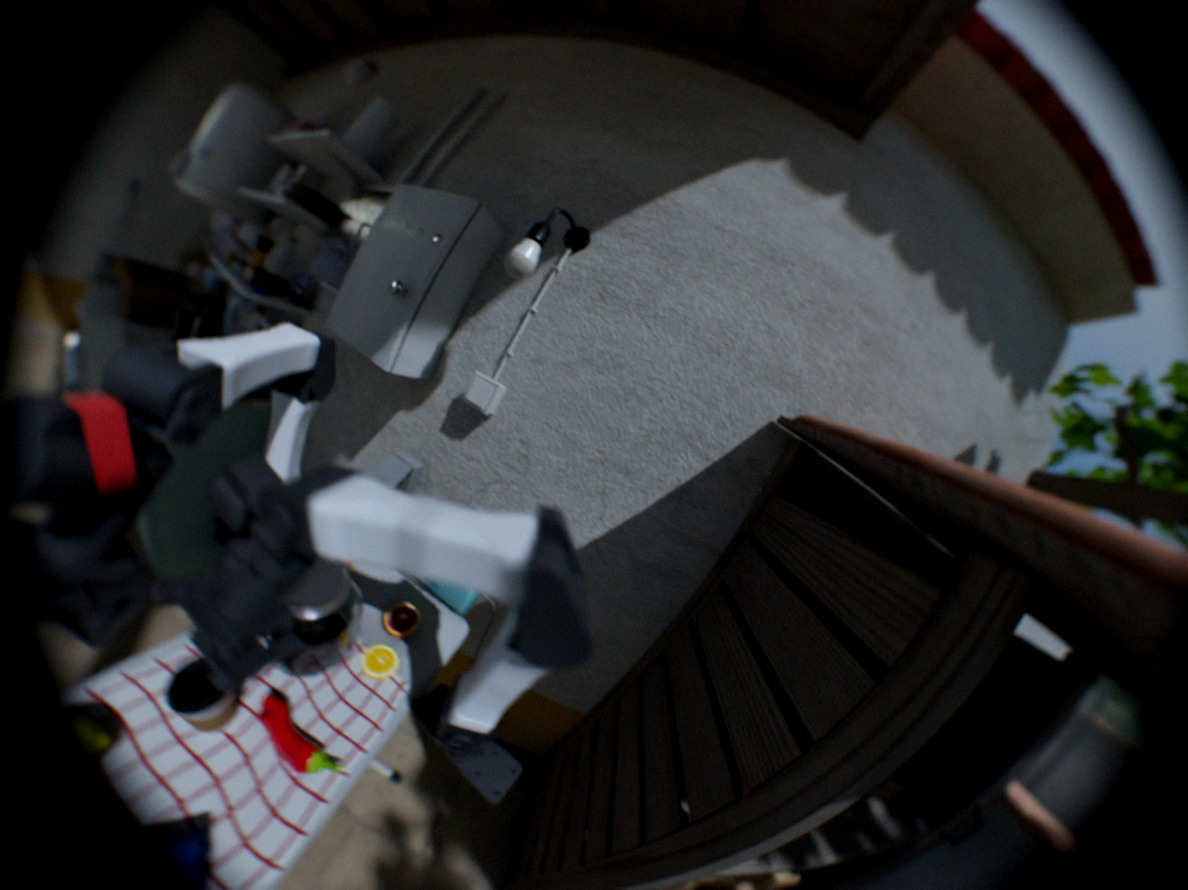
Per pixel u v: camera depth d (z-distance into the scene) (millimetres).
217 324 583
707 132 505
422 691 274
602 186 534
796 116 477
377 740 173
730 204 520
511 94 521
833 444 336
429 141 512
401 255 419
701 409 556
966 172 422
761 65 413
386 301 426
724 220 524
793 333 533
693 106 498
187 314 307
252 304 525
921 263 486
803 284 523
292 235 591
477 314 570
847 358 527
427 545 154
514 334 568
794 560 354
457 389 583
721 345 545
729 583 477
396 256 420
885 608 183
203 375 92
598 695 618
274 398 239
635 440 567
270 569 119
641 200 532
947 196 448
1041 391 457
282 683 149
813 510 540
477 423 585
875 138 457
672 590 583
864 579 226
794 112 476
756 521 509
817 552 319
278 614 131
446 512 178
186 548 319
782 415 546
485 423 584
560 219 546
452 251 435
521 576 162
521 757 632
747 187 513
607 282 550
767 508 501
